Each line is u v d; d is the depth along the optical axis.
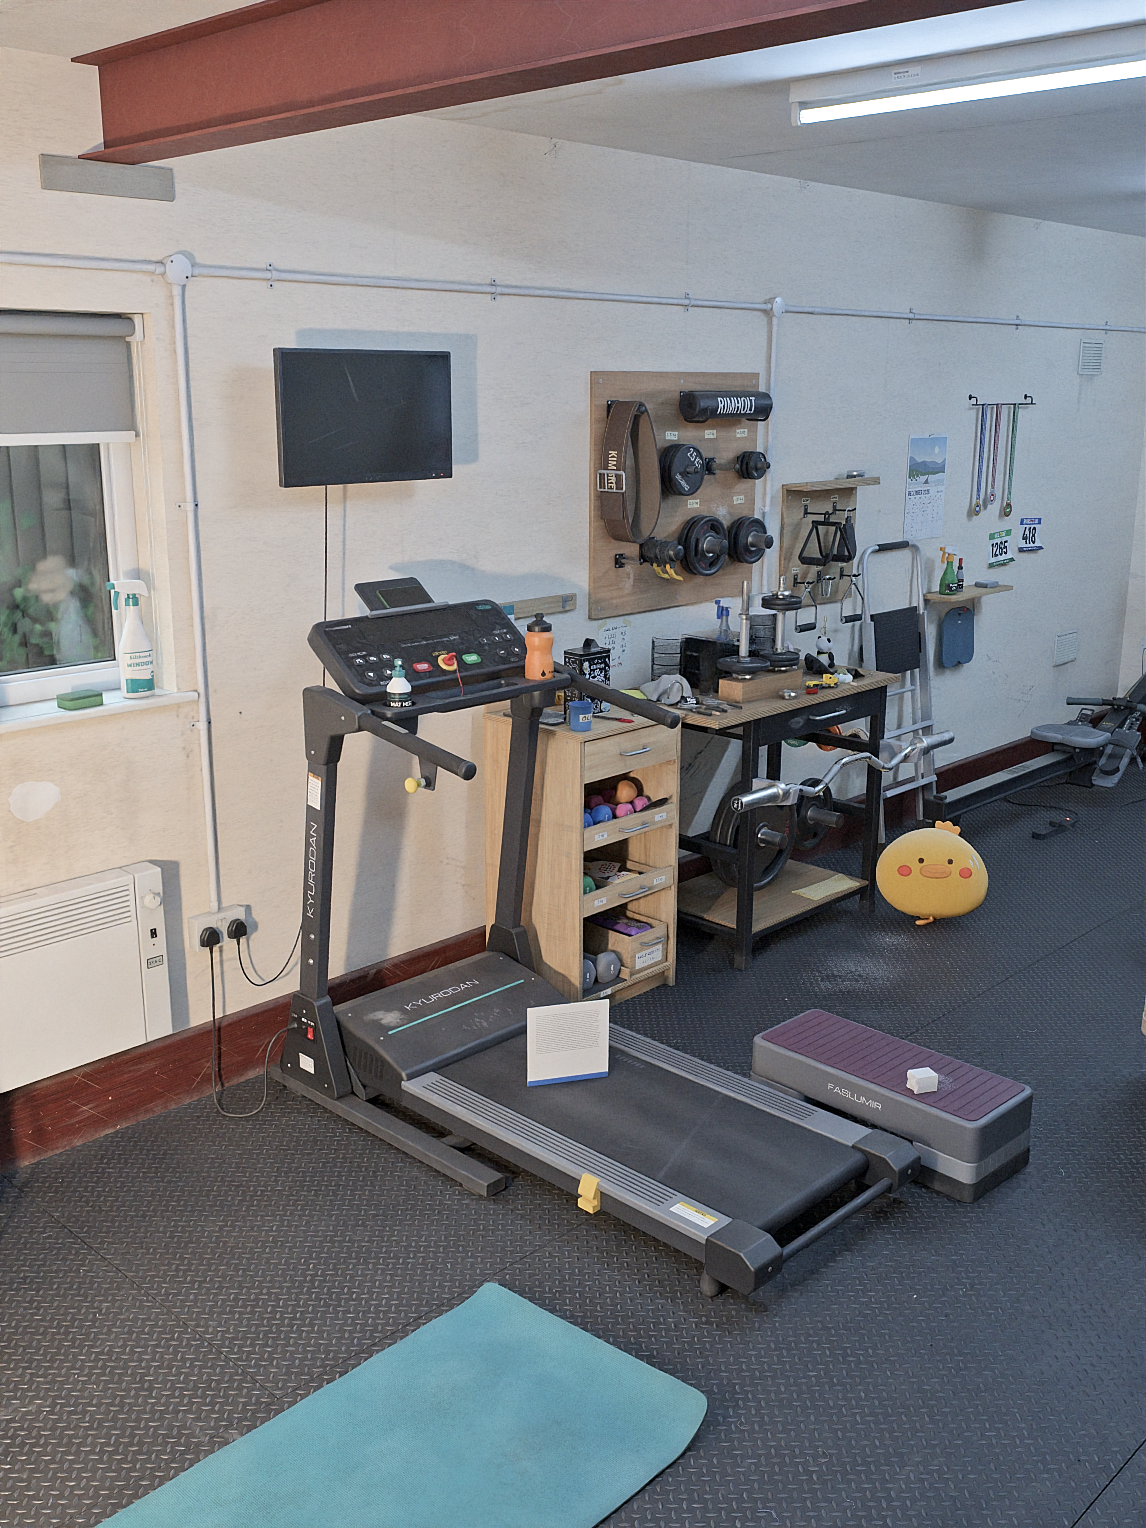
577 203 4.292
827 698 4.720
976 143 4.236
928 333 5.762
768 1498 2.482
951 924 5.108
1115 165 4.655
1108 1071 4.024
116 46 3.023
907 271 5.580
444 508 4.136
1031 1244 3.216
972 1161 3.351
